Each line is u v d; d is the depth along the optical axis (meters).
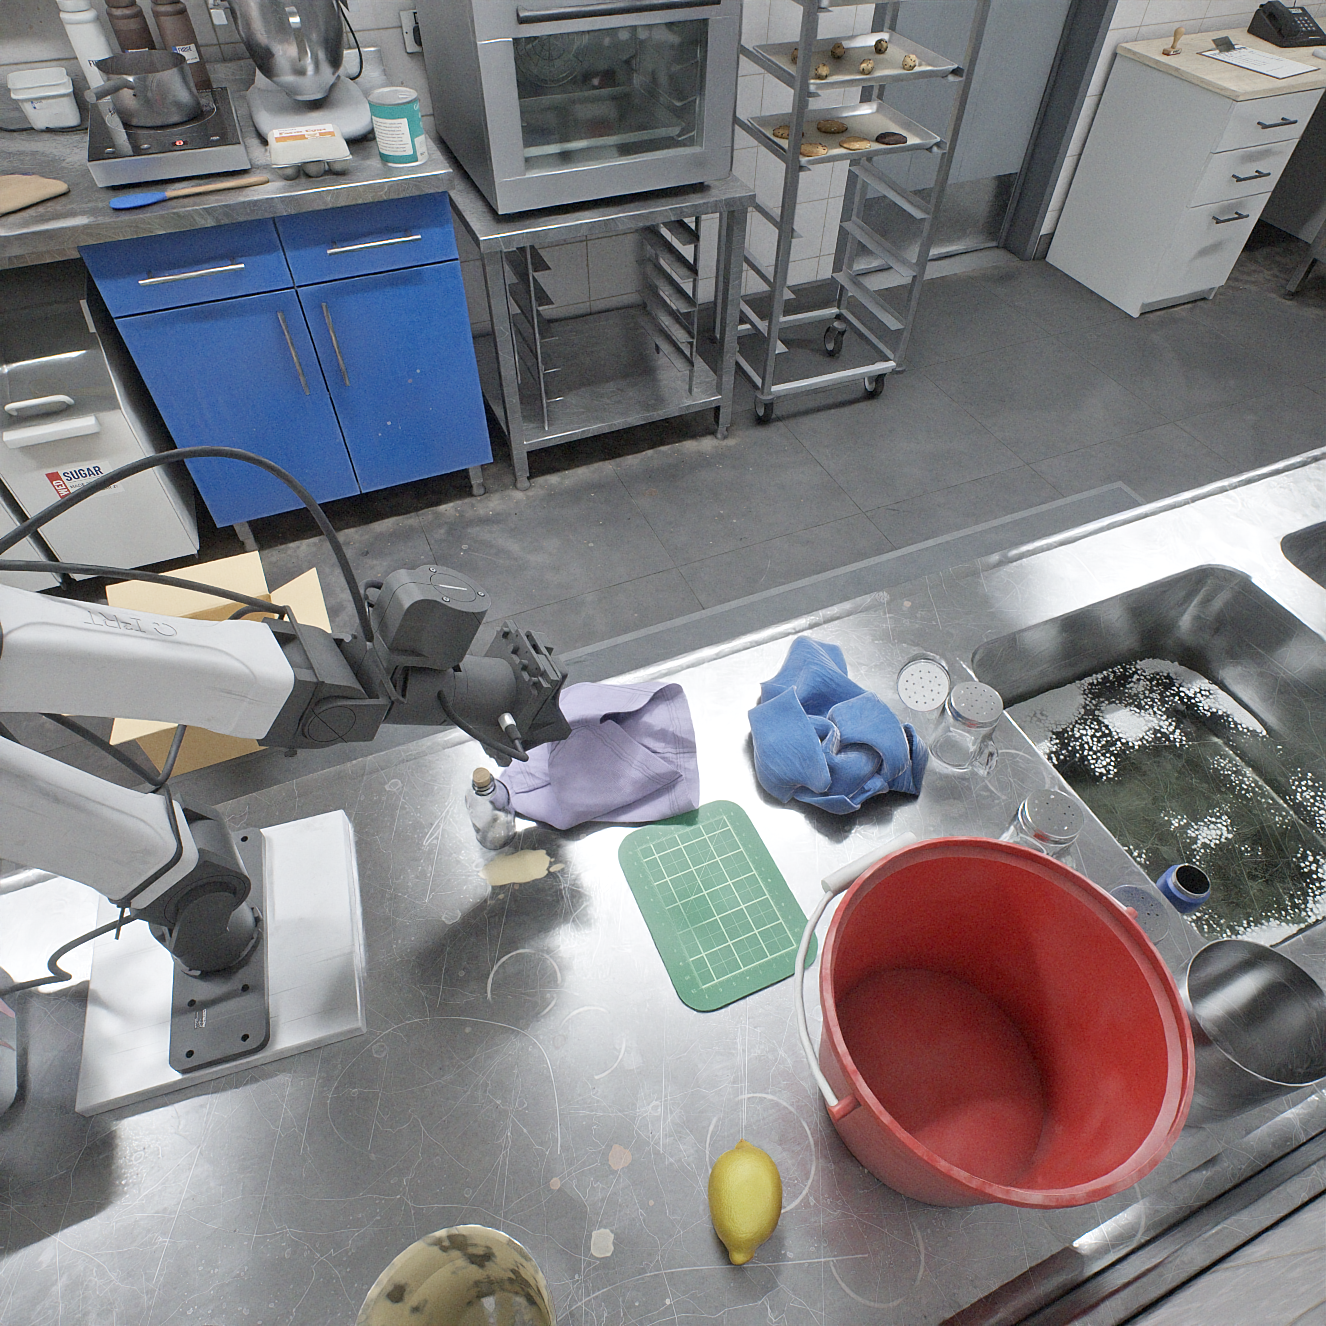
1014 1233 0.611
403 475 2.336
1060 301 3.362
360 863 0.788
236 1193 0.619
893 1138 0.491
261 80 1.973
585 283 2.863
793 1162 0.638
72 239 1.637
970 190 3.394
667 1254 0.600
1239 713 1.102
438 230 1.926
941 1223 0.615
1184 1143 0.650
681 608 2.252
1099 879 0.790
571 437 2.490
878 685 0.934
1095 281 3.400
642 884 0.776
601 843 0.805
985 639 0.981
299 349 1.987
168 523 2.129
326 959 0.712
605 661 2.128
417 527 2.441
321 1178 0.626
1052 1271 0.595
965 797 0.844
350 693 0.574
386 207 1.850
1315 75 2.825
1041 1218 0.618
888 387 2.948
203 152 1.717
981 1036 0.695
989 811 0.835
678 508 2.514
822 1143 0.646
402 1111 0.656
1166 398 2.932
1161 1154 0.480
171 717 0.513
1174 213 3.022
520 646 0.696
